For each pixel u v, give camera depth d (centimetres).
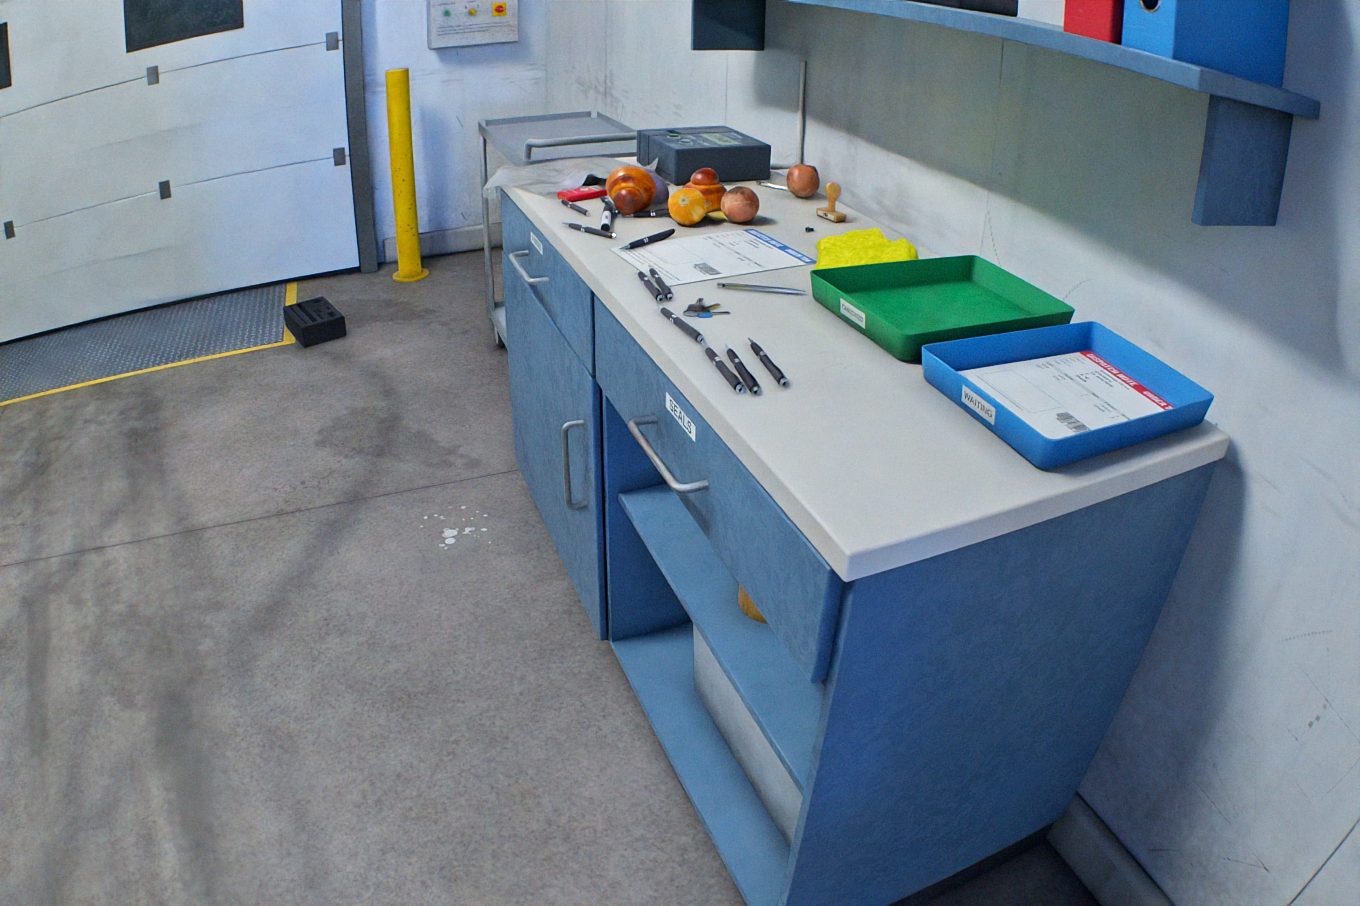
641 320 125.9
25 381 315.6
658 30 272.9
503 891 142.2
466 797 160.6
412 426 285.0
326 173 386.2
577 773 167.5
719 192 171.4
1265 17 77.0
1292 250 89.8
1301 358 91.8
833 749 97.3
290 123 367.4
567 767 168.8
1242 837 105.7
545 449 204.9
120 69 318.8
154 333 355.7
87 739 159.6
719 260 148.4
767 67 212.2
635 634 186.0
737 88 230.0
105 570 212.0
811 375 111.7
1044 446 90.7
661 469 114.1
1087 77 117.6
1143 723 128.3
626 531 171.7
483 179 305.2
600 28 326.4
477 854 149.0
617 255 150.5
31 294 346.8
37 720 161.2
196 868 136.9
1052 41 87.4
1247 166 84.2
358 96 371.7
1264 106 80.9
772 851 138.8
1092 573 102.1
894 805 110.9
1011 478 91.5
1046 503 88.9
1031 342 116.9
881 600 86.9
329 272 410.4
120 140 334.9
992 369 113.0
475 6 371.2
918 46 155.2
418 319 362.6
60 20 292.7
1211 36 74.5
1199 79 69.6
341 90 369.6
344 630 200.2
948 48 147.1
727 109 238.3
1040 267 138.8
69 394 304.9
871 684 93.6
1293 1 77.7
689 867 148.5
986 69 139.2
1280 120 83.2
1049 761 125.8
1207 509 112.0
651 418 125.5
